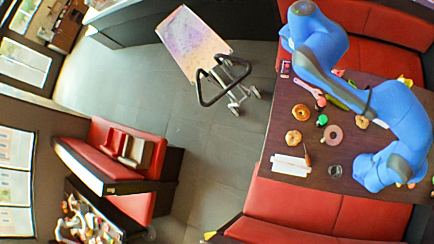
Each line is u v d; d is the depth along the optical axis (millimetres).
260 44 2108
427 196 572
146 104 2638
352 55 1241
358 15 969
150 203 1775
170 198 2106
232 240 903
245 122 2000
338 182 913
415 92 750
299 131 1077
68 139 2015
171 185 2042
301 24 398
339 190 900
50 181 1884
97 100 3265
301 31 422
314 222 1135
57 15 4196
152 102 2595
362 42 1211
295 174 1033
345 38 362
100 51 3688
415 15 625
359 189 844
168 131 2378
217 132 2105
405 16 691
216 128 2120
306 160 1003
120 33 2633
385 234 836
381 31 976
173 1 1701
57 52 4669
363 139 895
